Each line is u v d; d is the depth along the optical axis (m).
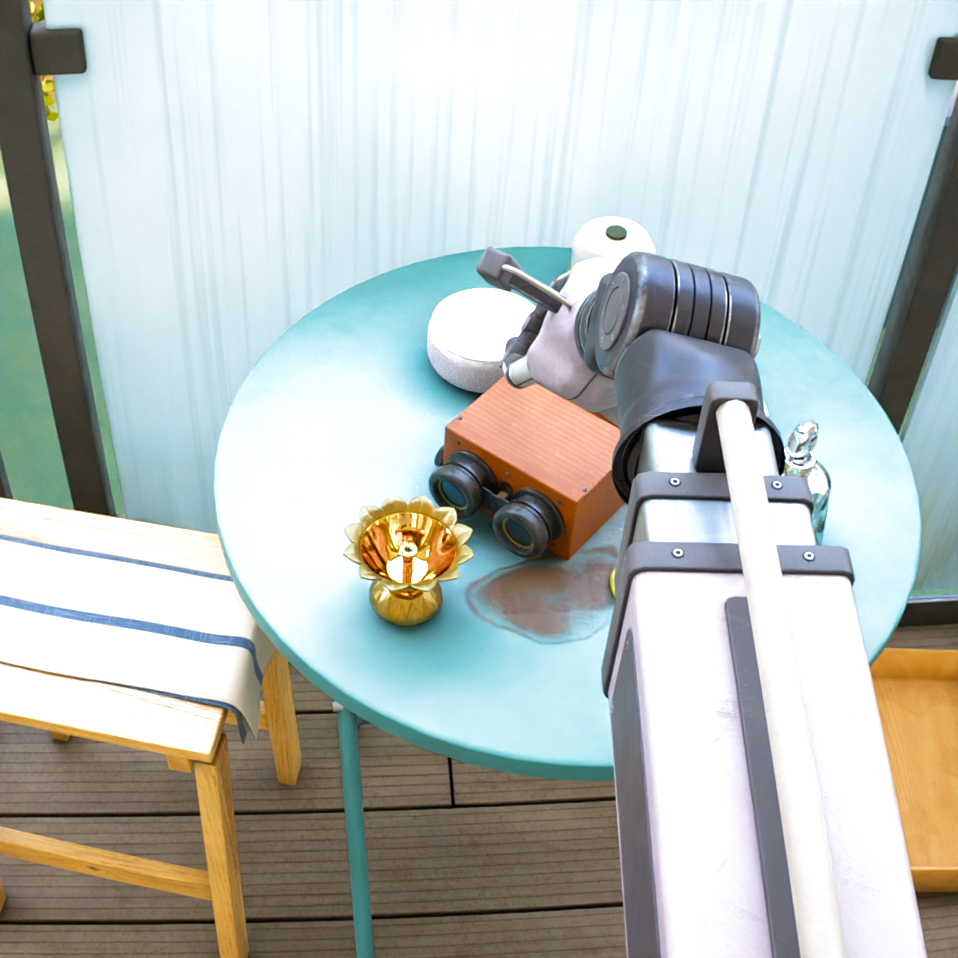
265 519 1.088
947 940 1.603
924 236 1.431
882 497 1.134
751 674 0.542
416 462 1.137
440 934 1.593
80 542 1.396
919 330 1.505
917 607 1.902
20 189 1.287
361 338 1.236
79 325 1.451
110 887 1.609
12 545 1.386
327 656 1.002
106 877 1.475
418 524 1.018
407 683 0.990
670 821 0.499
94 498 1.598
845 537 1.102
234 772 1.729
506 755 0.954
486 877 1.647
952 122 1.344
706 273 0.739
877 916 0.474
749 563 0.549
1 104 1.219
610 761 0.953
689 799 0.506
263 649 1.360
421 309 1.267
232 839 1.392
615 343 0.738
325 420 1.165
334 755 1.754
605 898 1.634
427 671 0.998
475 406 1.091
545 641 1.020
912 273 1.468
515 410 1.090
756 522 0.561
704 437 0.625
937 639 1.920
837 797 0.508
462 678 0.995
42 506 1.426
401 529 1.019
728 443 0.595
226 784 1.330
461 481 1.052
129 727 1.251
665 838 0.496
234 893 1.438
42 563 1.372
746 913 0.474
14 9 1.152
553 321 0.868
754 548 0.552
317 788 1.720
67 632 1.316
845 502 1.128
